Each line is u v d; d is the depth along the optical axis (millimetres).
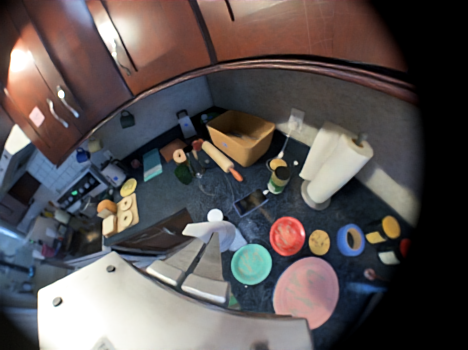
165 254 1047
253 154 463
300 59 89
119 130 780
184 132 881
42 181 572
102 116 429
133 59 312
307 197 285
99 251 425
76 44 200
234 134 715
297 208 291
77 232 575
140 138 893
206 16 154
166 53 270
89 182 764
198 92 874
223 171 572
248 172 507
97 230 547
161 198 591
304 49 68
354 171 101
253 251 264
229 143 526
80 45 213
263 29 96
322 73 65
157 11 166
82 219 672
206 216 439
